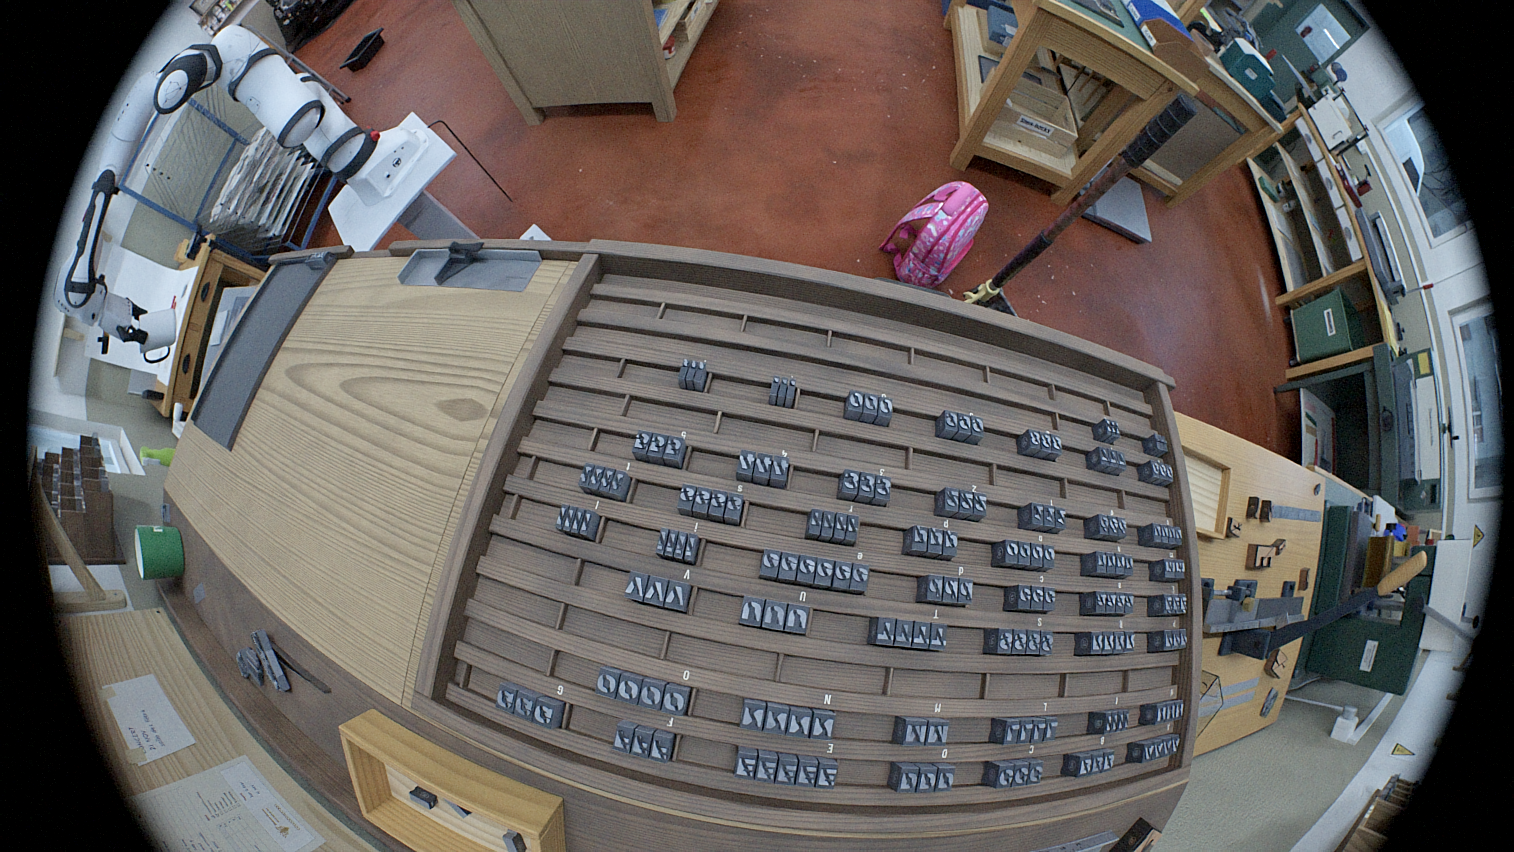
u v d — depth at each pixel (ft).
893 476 1.092
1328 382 3.379
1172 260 4.958
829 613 0.970
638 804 0.766
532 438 1.075
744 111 5.127
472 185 5.070
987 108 3.829
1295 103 3.158
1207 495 1.522
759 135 5.080
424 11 5.827
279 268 1.442
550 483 1.057
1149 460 1.124
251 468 0.977
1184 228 5.031
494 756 0.768
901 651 0.911
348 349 1.223
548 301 1.334
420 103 5.337
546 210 4.995
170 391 2.399
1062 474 1.124
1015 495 1.088
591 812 0.756
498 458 0.981
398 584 0.916
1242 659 1.437
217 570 0.793
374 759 0.702
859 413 1.126
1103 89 4.808
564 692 0.824
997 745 0.812
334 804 0.588
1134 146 1.725
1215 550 1.510
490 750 0.775
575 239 4.944
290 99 1.000
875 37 5.321
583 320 1.246
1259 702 1.391
